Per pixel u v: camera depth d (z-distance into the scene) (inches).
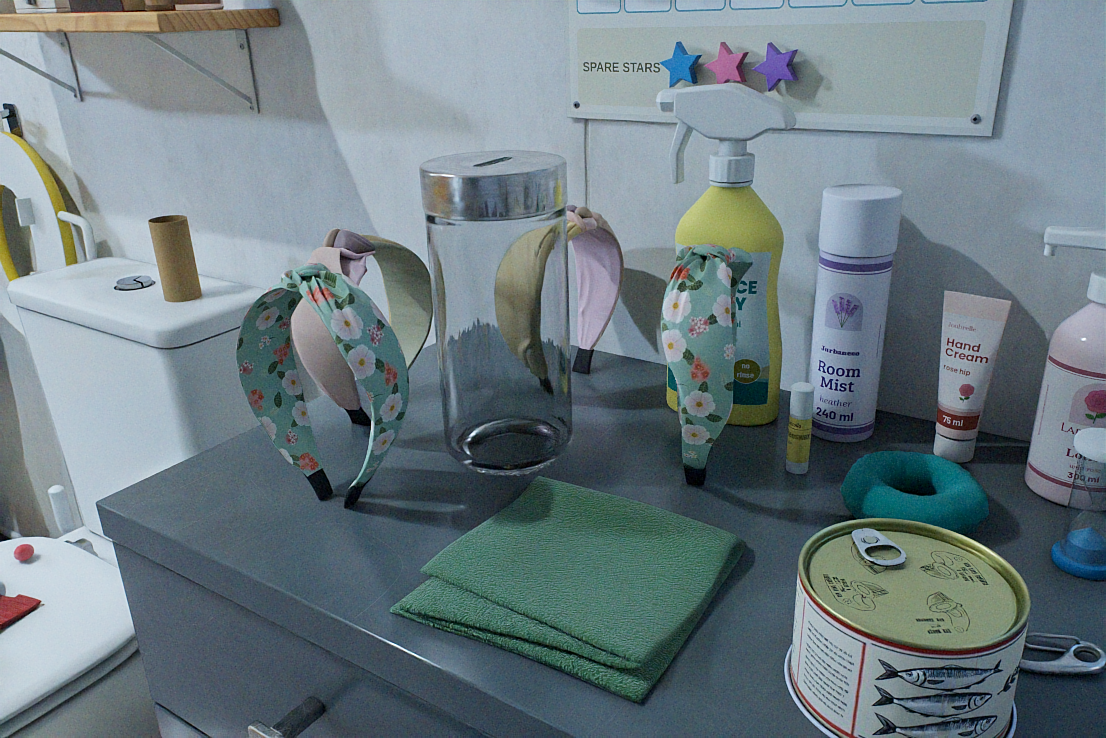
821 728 17.02
